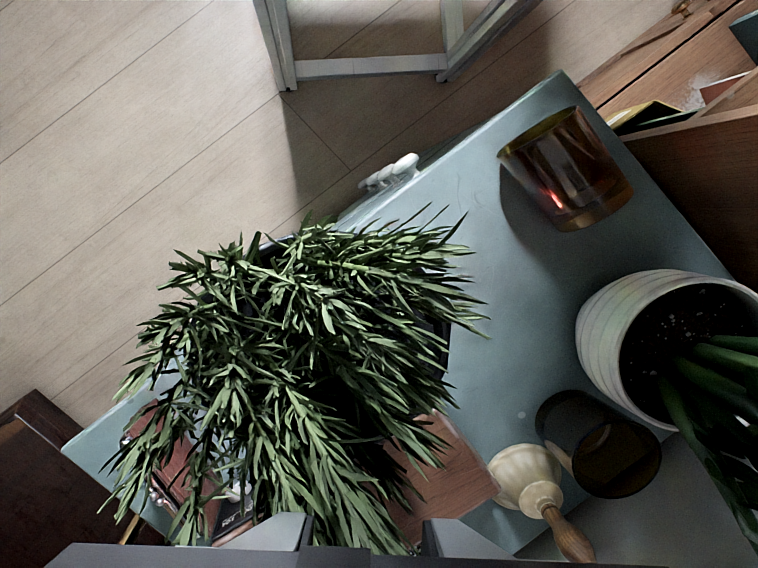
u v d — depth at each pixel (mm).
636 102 950
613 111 948
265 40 895
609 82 995
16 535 1016
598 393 618
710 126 523
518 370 604
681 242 602
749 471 407
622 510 612
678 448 634
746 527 334
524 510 569
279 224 1350
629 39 1373
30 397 1305
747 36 931
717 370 486
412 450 213
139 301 1342
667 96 954
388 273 191
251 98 1301
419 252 209
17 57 1237
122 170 1295
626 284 513
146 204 1311
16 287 1308
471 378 599
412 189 563
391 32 1312
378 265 202
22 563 982
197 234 1333
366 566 91
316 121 1324
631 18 1366
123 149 1288
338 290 183
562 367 609
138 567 89
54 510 1130
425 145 1359
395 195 563
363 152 1346
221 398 200
